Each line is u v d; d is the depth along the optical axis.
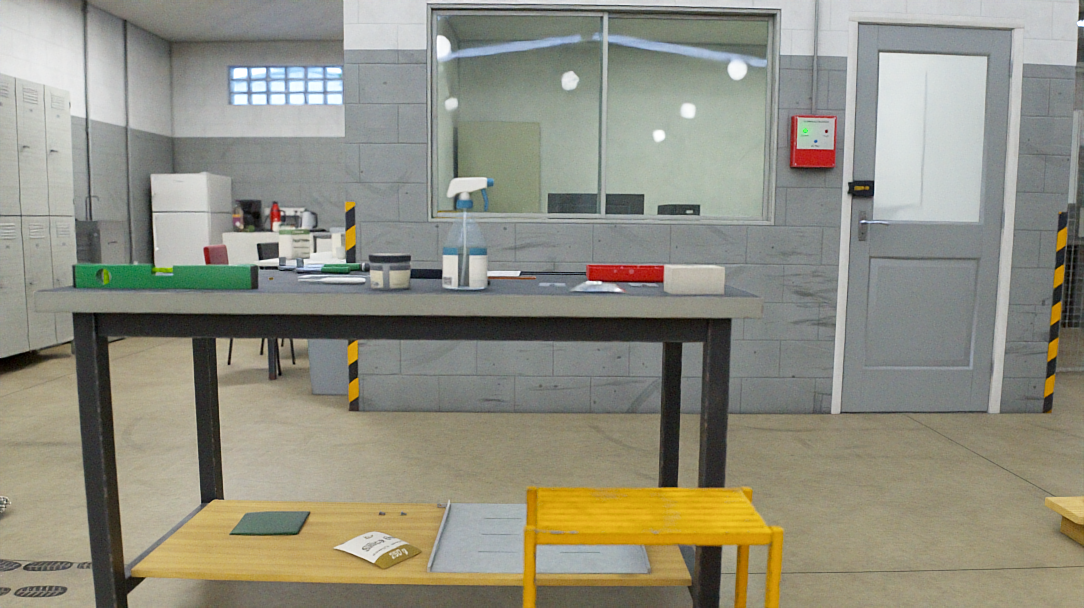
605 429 3.685
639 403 3.992
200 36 7.415
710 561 1.631
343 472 3.007
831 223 3.892
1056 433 3.613
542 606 1.968
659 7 3.773
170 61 7.639
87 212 6.259
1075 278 7.502
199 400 2.143
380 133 3.825
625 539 1.290
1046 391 3.997
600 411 3.995
